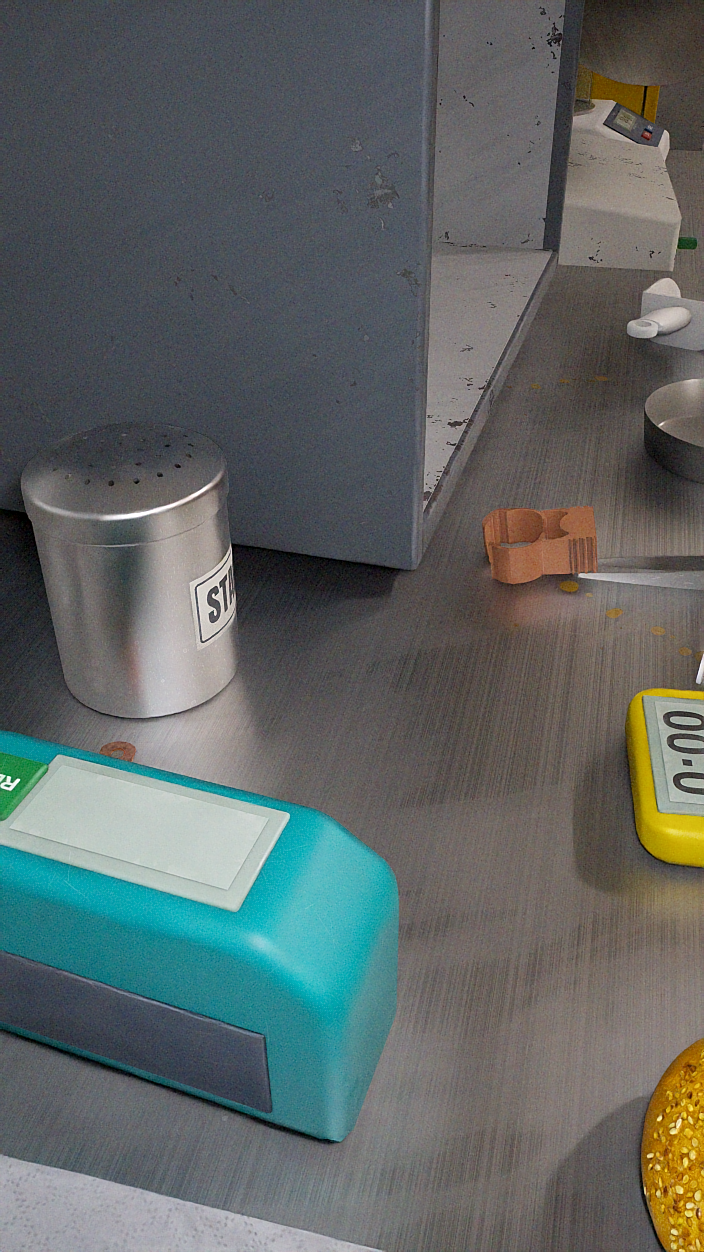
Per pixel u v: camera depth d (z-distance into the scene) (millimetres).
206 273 416
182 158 394
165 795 259
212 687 407
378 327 408
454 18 740
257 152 384
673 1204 233
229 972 232
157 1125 270
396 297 400
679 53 868
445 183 803
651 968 307
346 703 407
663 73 904
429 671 423
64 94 393
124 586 366
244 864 241
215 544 380
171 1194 256
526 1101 275
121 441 374
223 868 240
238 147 385
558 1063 283
